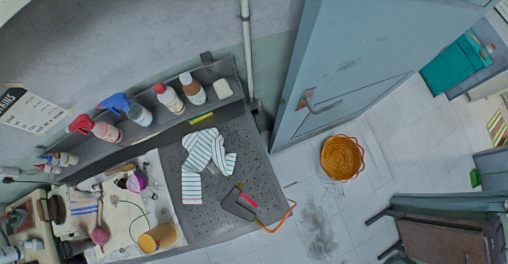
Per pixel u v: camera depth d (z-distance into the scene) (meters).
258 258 1.291
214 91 0.587
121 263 0.477
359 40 0.329
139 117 0.464
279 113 0.678
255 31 0.479
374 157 1.552
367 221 1.374
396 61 0.530
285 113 0.622
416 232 0.941
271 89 0.886
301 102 0.561
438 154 1.589
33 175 0.484
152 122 0.533
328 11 0.224
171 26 0.347
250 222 0.555
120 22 0.266
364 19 0.262
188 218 0.548
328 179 1.487
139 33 0.317
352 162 1.501
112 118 0.502
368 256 1.302
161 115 0.558
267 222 0.560
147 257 0.498
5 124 0.222
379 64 0.503
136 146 0.606
